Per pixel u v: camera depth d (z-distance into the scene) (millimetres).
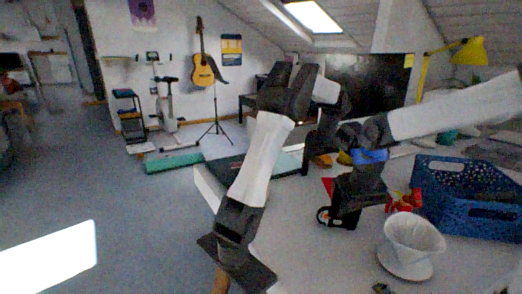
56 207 2094
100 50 3244
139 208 2095
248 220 497
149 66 3593
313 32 3510
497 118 322
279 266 550
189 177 2576
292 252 587
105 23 3166
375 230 658
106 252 1659
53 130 3838
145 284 1446
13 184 2414
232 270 526
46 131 3794
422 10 1969
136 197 2240
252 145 520
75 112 4785
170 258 1620
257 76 4241
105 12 3125
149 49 3513
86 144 3347
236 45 4104
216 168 921
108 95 3477
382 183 593
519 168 969
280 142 528
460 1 1768
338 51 3543
